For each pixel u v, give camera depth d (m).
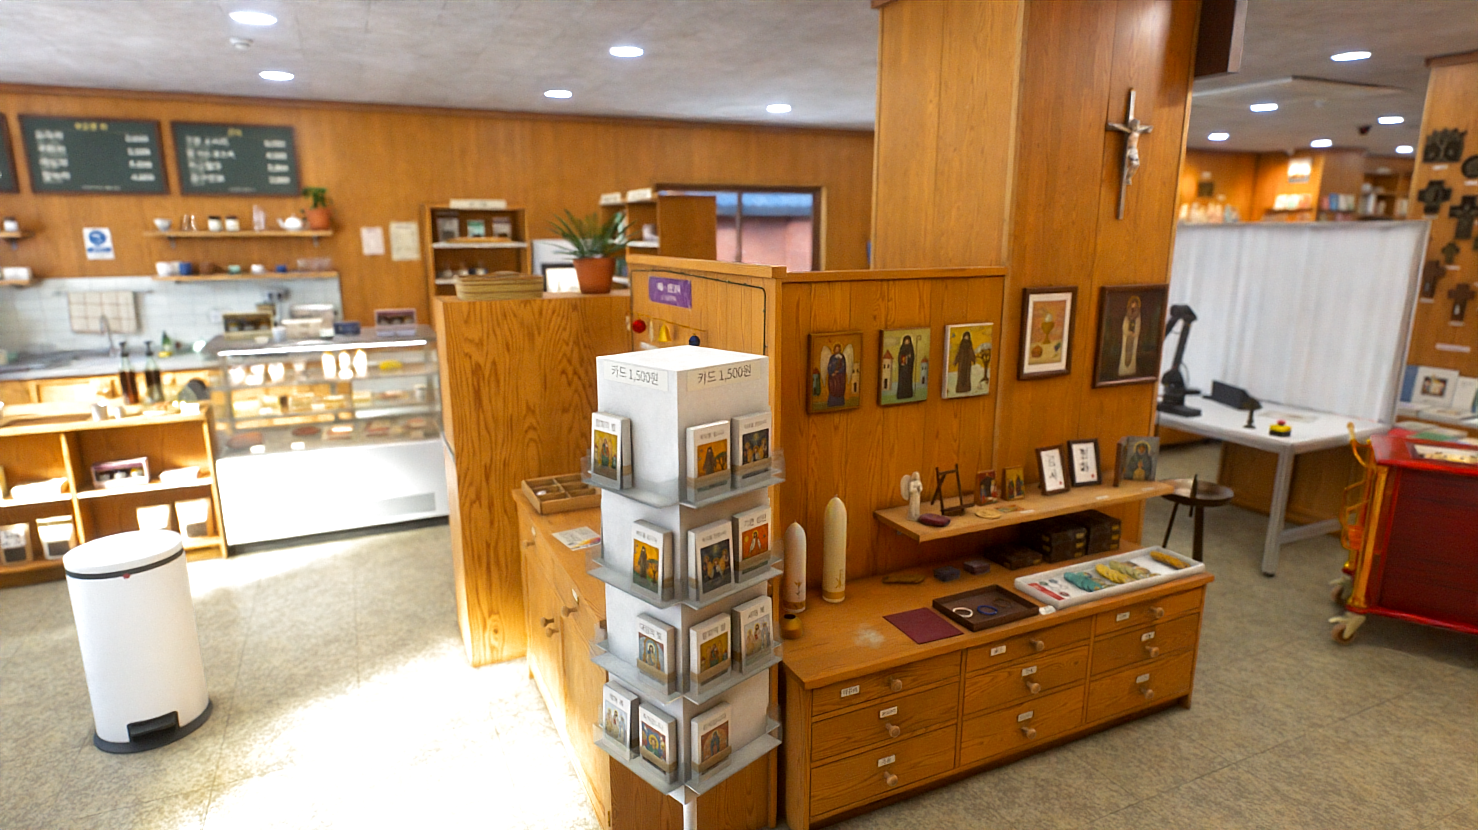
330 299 6.550
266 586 4.252
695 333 2.586
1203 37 3.140
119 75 5.243
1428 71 5.252
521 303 3.235
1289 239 4.908
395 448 4.869
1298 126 8.083
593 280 3.441
